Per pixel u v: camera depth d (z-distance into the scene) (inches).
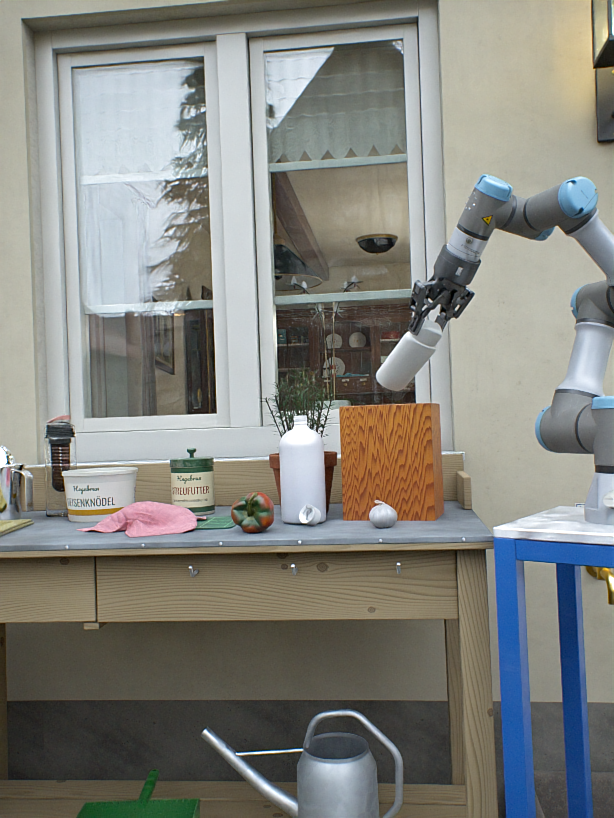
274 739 79.16
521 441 76.85
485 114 77.62
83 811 65.48
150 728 80.57
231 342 82.95
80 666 81.46
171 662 80.42
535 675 76.45
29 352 82.49
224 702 79.76
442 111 78.49
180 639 80.34
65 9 82.48
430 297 56.81
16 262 82.76
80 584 56.27
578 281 76.45
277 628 79.26
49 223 85.30
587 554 46.37
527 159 77.13
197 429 83.25
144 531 59.08
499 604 49.55
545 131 76.97
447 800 68.04
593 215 50.57
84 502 66.38
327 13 82.25
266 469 74.85
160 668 80.53
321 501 60.43
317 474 60.20
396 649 77.94
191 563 55.40
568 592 58.15
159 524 60.70
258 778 63.17
